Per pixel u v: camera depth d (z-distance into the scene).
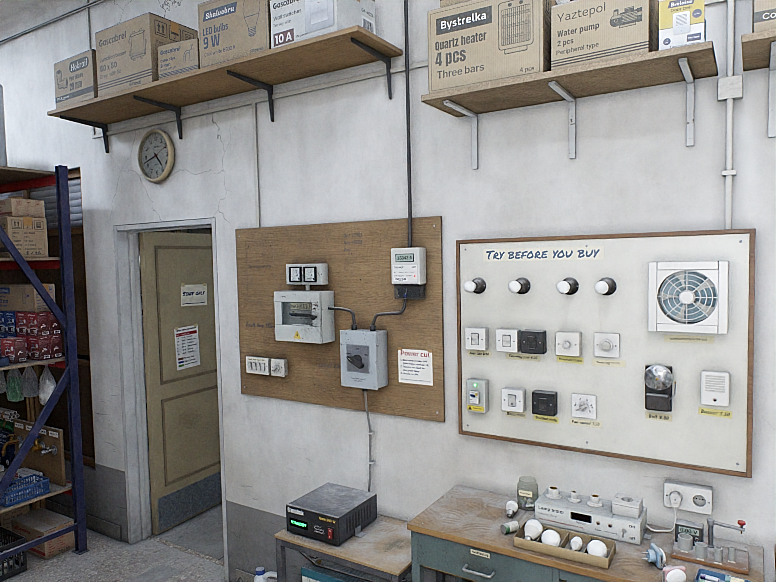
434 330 2.518
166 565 3.528
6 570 3.455
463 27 2.073
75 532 3.713
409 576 2.511
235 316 3.171
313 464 2.942
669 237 1.978
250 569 3.226
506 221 2.335
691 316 1.917
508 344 2.258
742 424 1.898
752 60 1.777
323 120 2.781
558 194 2.220
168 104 3.226
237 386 3.195
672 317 1.938
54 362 3.739
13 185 3.879
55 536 3.582
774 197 1.863
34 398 4.137
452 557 2.066
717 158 1.939
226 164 3.138
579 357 2.160
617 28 1.821
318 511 2.485
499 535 2.038
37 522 3.744
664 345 2.006
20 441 3.823
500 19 2.006
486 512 2.224
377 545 2.439
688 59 1.755
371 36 2.326
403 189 2.574
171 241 3.991
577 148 2.173
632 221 2.088
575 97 2.150
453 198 2.450
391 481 2.699
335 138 2.751
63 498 4.198
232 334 3.191
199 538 3.866
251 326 3.091
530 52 1.961
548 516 2.104
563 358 2.191
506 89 2.029
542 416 2.247
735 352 1.896
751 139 1.886
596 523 2.014
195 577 3.386
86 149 3.799
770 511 1.919
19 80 4.175
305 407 2.947
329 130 2.766
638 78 1.934
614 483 2.175
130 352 3.775
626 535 1.966
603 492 2.198
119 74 3.042
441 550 2.088
